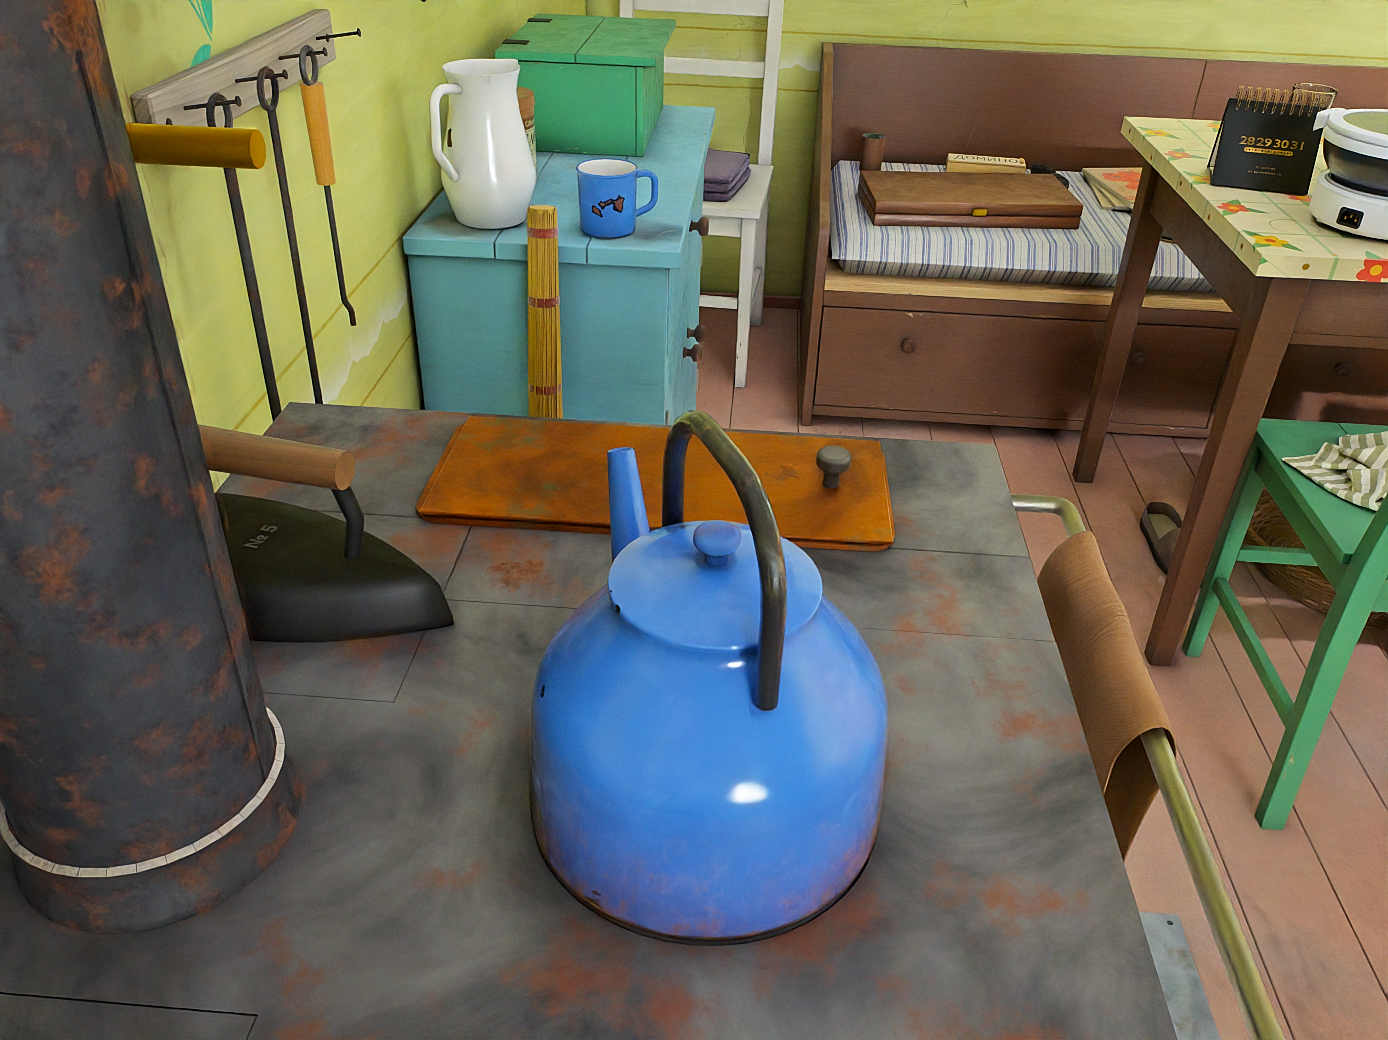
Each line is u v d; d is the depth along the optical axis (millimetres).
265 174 1097
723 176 2582
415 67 1532
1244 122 1735
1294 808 1688
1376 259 1498
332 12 1235
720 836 490
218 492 843
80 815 490
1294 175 1727
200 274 982
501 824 583
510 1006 497
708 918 516
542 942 525
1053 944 532
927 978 515
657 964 517
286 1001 496
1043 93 2838
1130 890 559
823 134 2574
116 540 434
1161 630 1912
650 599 501
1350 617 1462
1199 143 1978
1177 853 1608
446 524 815
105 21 820
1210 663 1963
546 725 525
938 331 2496
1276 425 1744
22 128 356
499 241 1495
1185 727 1826
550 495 837
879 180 2585
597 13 2863
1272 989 1428
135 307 414
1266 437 1711
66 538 421
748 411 2705
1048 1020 499
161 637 465
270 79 1000
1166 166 1887
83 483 415
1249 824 1657
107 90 389
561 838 536
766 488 854
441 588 751
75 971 506
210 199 991
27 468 401
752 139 3004
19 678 447
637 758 490
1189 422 2570
